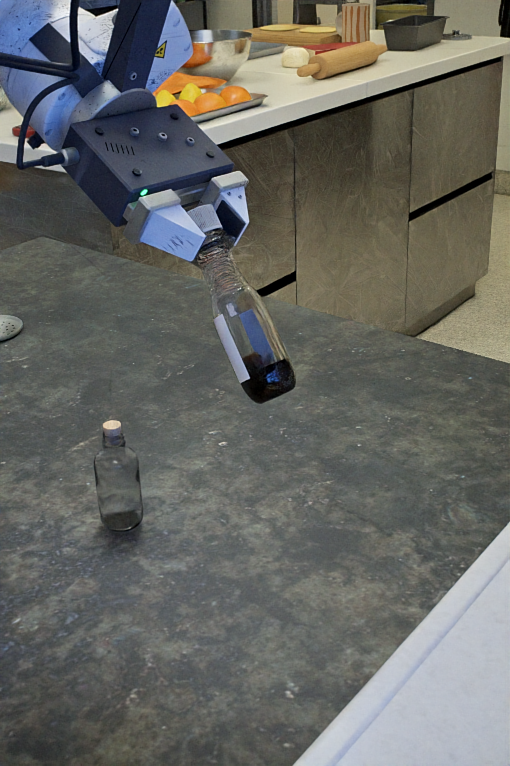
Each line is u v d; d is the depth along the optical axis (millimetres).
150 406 1087
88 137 631
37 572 823
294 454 984
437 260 2984
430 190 2831
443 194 2906
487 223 3221
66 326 1300
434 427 1023
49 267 1514
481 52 2810
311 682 697
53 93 647
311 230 2377
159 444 1010
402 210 2724
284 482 937
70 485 945
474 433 1009
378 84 2400
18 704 686
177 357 1201
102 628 756
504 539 557
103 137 638
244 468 963
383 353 1192
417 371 1144
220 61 2312
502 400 1072
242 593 789
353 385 1117
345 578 802
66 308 1358
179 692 692
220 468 964
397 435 1011
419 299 2951
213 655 725
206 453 991
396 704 448
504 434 1005
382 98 2494
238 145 2068
